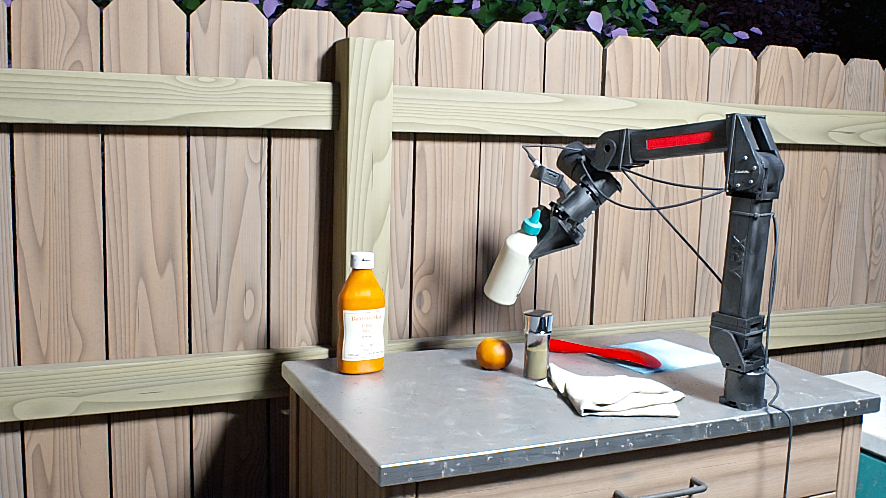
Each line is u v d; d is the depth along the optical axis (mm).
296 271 1695
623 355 1587
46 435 1548
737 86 2066
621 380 1415
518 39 1819
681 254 2062
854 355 2344
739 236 1334
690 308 2094
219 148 1606
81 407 1529
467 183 1817
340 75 1639
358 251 1644
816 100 2172
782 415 1354
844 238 2272
